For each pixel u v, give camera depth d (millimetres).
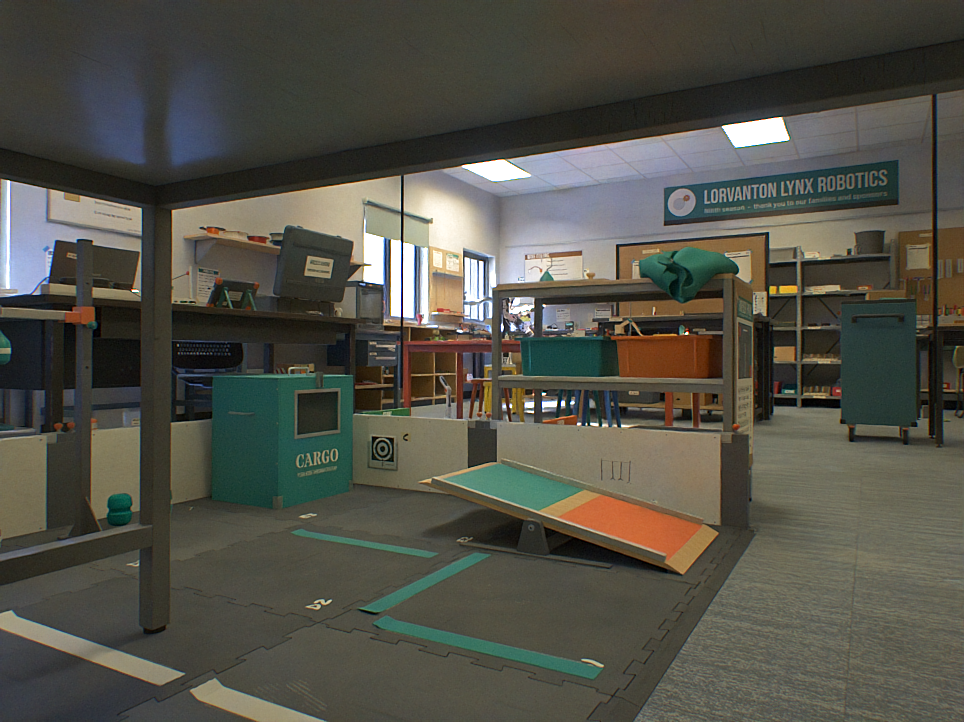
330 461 2648
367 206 7424
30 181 1135
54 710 1035
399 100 883
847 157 7921
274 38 712
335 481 2672
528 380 2635
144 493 1328
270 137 1032
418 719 1011
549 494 2136
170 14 663
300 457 2509
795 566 1796
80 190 1197
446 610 1449
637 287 2434
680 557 1775
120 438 2336
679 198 8842
